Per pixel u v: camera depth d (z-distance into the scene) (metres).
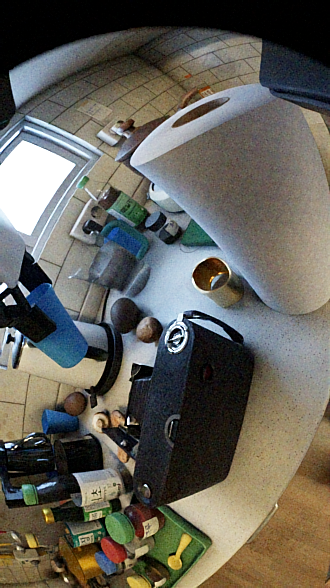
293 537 0.656
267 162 0.061
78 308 0.534
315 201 0.082
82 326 0.409
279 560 0.632
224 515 0.223
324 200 0.084
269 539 0.736
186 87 0.373
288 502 0.761
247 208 0.092
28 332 0.162
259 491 0.206
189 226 0.361
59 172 0.386
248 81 0.237
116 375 0.434
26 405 0.481
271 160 0.059
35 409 0.504
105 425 0.410
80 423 0.524
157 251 0.441
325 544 0.514
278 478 0.196
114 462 0.396
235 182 0.076
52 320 0.181
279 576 0.569
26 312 0.143
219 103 0.059
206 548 0.203
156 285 0.415
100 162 0.407
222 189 0.083
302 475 0.766
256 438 0.229
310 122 0.188
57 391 0.547
